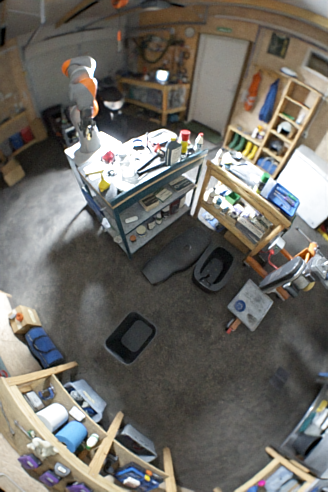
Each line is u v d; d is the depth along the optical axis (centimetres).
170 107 272.2
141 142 128.5
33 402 59.7
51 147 266.1
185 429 100.0
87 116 72.2
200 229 186.6
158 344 139.1
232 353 138.1
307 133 174.0
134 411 106.5
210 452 84.9
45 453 22.7
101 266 167.8
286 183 210.0
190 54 196.6
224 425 101.8
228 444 89.3
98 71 264.1
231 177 125.5
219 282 150.5
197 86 257.1
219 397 117.2
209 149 278.0
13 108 189.7
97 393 110.8
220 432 97.7
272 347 140.6
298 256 92.8
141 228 166.5
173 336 143.4
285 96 143.4
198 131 309.9
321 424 71.6
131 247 164.9
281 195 125.2
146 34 192.5
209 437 95.0
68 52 173.5
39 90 205.7
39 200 201.5
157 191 147.8
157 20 150.7
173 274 170.6
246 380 125.1
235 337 145.4
